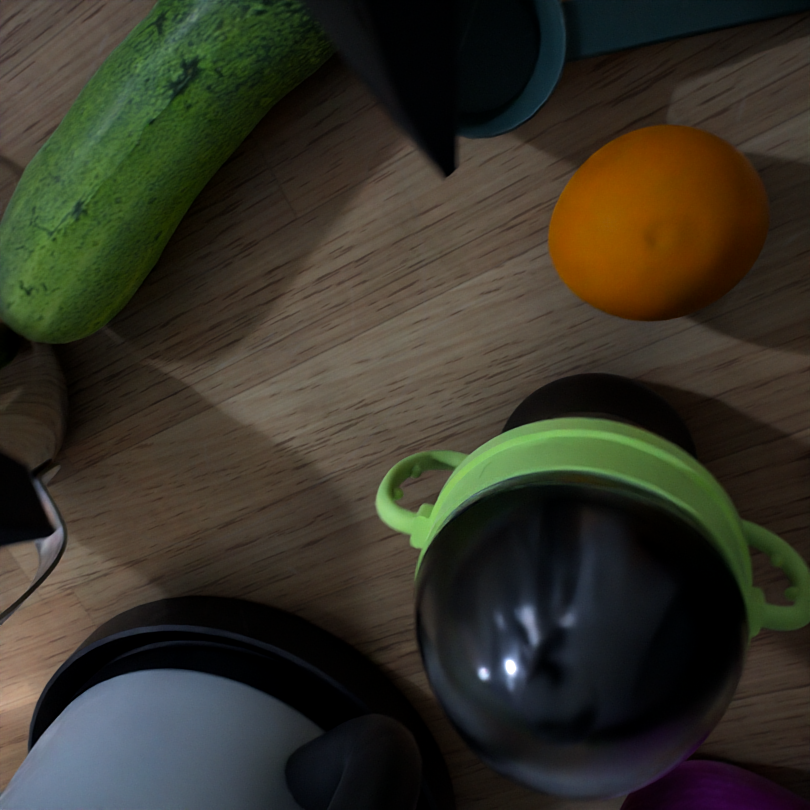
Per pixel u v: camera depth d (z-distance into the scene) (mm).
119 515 369
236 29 244
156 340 333
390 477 252
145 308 329
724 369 280
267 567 358
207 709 328
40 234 278
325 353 316
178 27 249
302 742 329
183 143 261
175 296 324
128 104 256
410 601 345
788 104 250
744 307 272
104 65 262
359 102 281
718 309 274
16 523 100
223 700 332
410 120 83
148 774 305
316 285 307
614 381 266
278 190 298
